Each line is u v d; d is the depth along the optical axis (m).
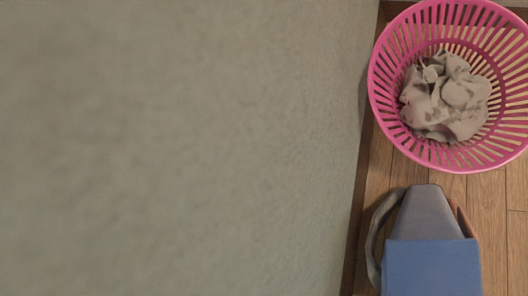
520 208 0.569
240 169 0.173
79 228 0.092
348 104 0.412
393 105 0.491
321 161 0.315
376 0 0.568
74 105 0.088
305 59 0.255
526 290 0.526
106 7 0.095
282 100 0.218
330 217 0.364
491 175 0.591
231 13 0.155
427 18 0.434
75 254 0.091
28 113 0.078
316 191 0.306
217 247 0.157
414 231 0.293
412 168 0.602
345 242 0.454
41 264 0.083
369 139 0.597
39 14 0.079
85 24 0.090
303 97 0.256
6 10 0.073
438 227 0.304
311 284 0.311
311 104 0.276
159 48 0.115
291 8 0.222
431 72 0.520
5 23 0.073
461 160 0.376
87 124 0.092
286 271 0.247
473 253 0.258
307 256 0.294
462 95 0.479
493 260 0.543
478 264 0.256
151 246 0.118
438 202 0.420
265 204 0.204
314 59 0.275
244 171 0.177
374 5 0.552
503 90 0.494
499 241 0.553
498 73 0.504
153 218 0.118
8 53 0.074
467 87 0.483
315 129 0.291
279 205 0.226
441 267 0.256
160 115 0.118
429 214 0.356
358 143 0.497
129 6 0.102
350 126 0.433
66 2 0.085
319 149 0.306
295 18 0.230
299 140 0.254
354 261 0.531
